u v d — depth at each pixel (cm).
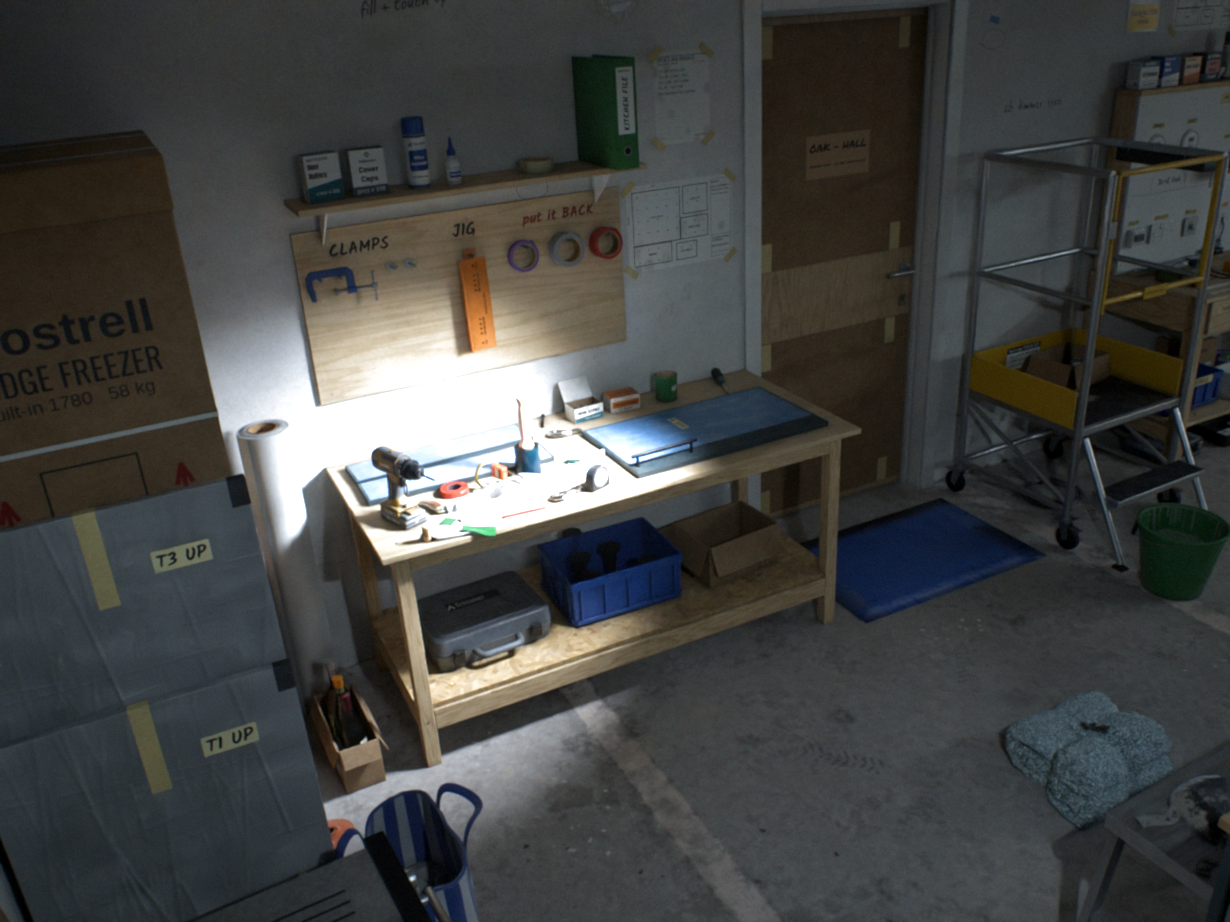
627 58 301.0
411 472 281.6
